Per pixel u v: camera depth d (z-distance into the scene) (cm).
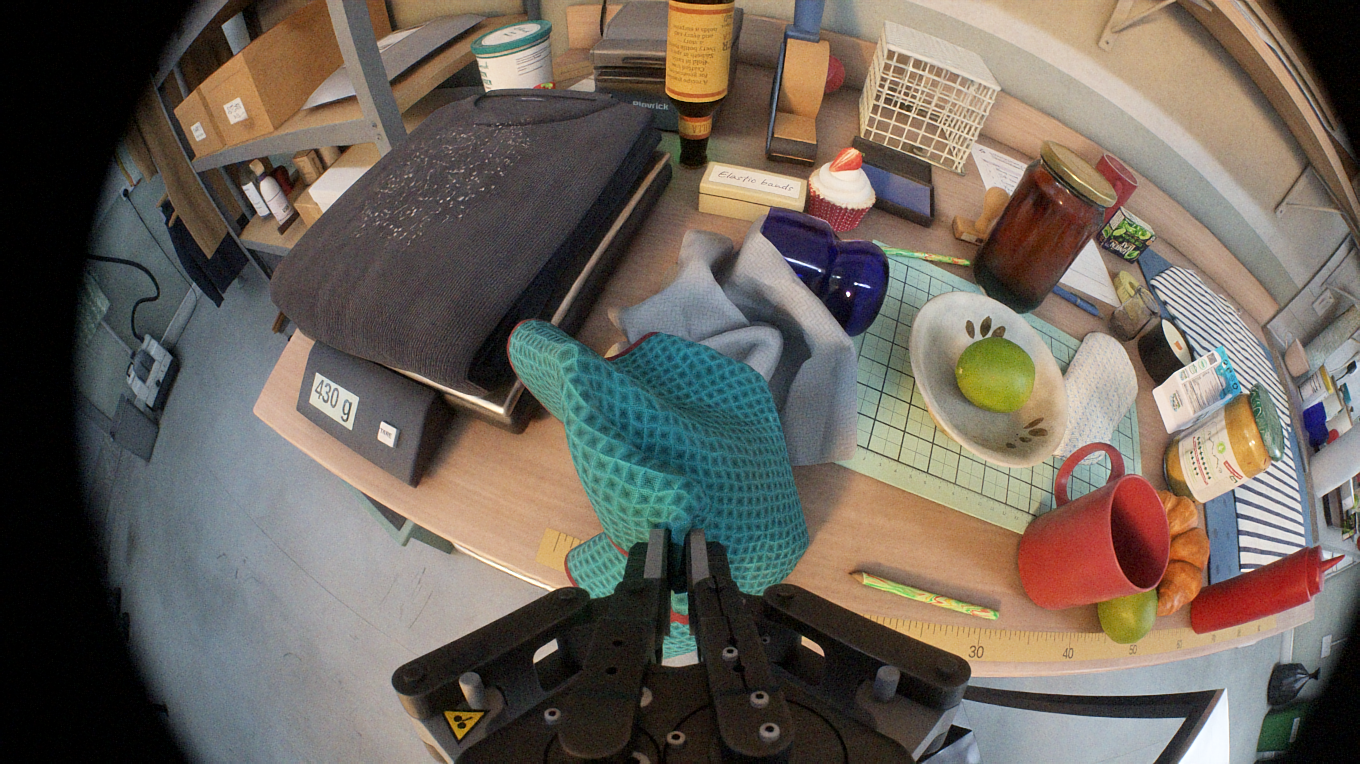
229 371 114.5
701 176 44.9
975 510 29.7
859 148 51.0
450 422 29.4
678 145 47.7
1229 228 48.2
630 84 42.9
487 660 7.5
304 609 83.2
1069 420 32.5
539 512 27.3
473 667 7.2
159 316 96.7
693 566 12.8
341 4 22.3
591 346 33.6
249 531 88.3
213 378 110.9
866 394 33.5
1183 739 18.7
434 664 6.9
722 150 47.8
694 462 19.4
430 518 25.9
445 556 102.1
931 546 28.5
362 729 70.6
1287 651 73.6
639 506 15.4
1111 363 36.6
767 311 29.3
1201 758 15.3
